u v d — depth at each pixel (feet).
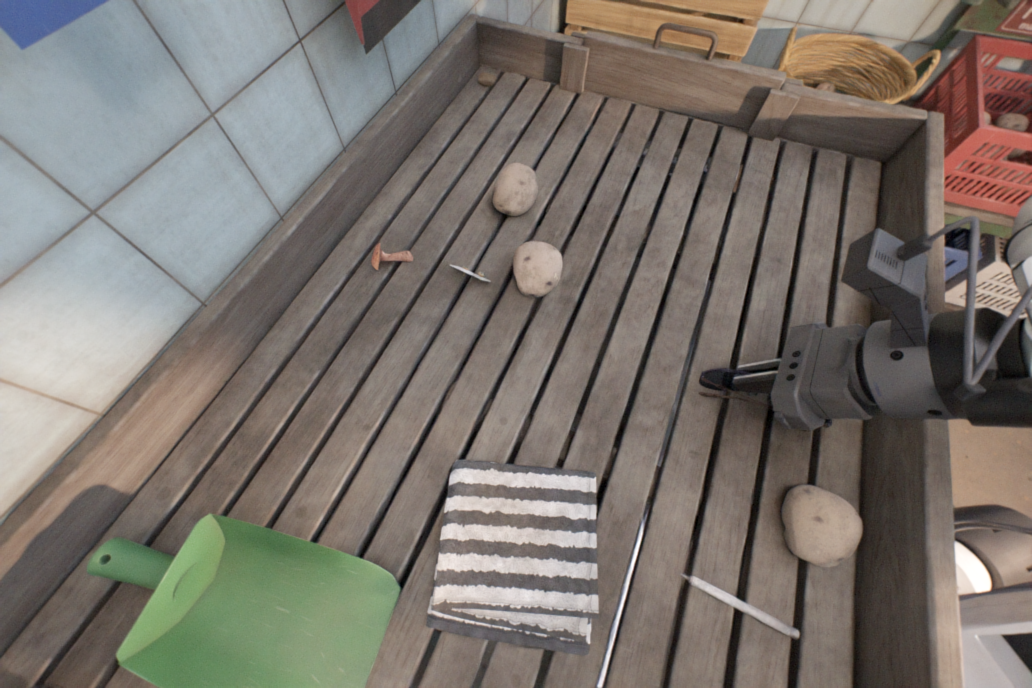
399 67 2.301
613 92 2.706
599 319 1.977
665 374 1.849
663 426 1.744
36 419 1.342
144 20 1.237
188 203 1.521
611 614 1.446
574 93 2.761
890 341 1.174
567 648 1.382
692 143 2.531
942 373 1.103
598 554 1.530
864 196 2.325
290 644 1.384
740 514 1.589
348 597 1.446
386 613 1.436
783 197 2.327
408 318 1.984
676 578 1.495
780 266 2.113
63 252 1.251
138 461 1.607
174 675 1.235
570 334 1.944
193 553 1.364
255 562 1.476
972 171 3.994
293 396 1.810
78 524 1.492
